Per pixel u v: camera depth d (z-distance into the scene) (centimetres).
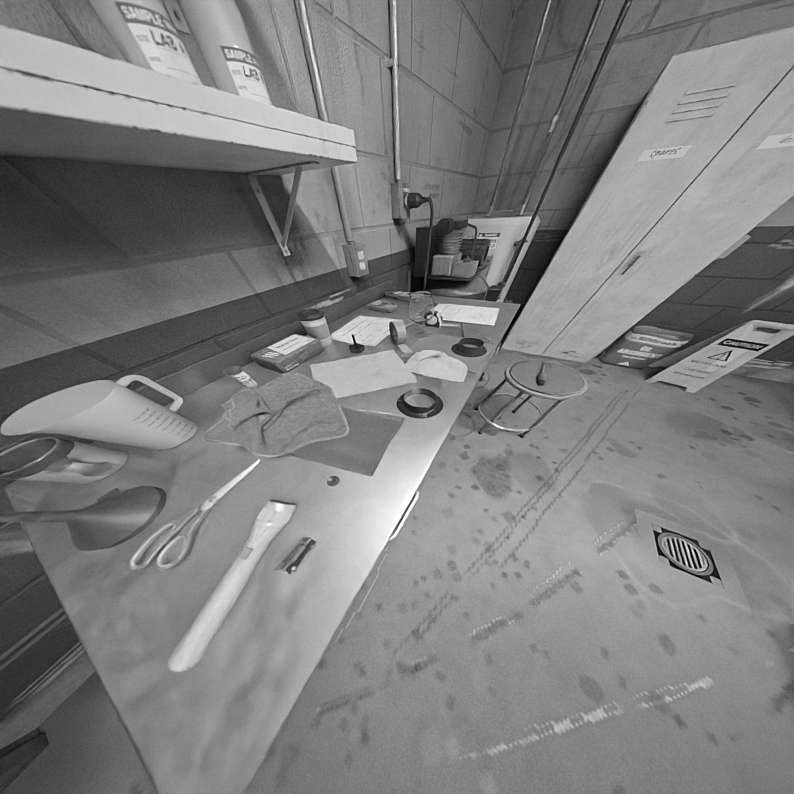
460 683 65.0
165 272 41.1
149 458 39.1
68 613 23.9
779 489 102.3
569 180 121.8
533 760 55.5
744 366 159.2
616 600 76.7
